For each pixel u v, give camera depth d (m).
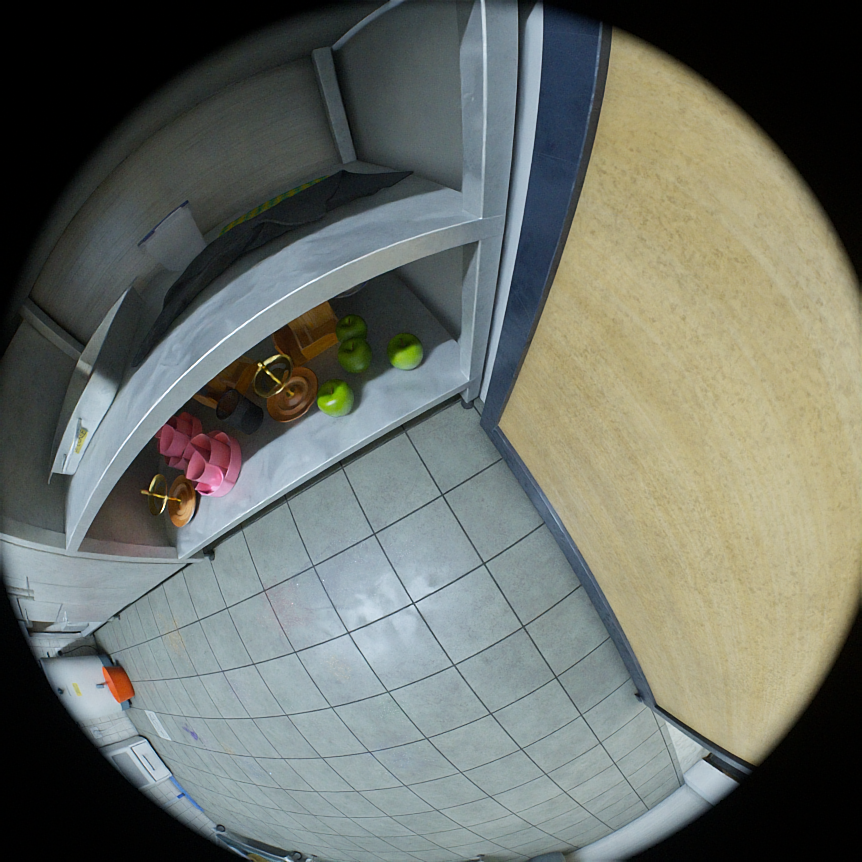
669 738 0.276
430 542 0.613
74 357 0.220
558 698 0.446
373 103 0.207
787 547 0.067
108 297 0.252
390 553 0.609
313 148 0.336
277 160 0.318
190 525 0.493
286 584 0.590
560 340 0.266
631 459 0.248
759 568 0.097
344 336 0.549
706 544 0.167
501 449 0.630
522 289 0.256
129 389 0.195
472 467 0.664
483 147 0.139
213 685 0.455
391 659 0.520
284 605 0.571
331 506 0.653
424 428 0.705
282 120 0.218
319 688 0.488
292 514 0.651
